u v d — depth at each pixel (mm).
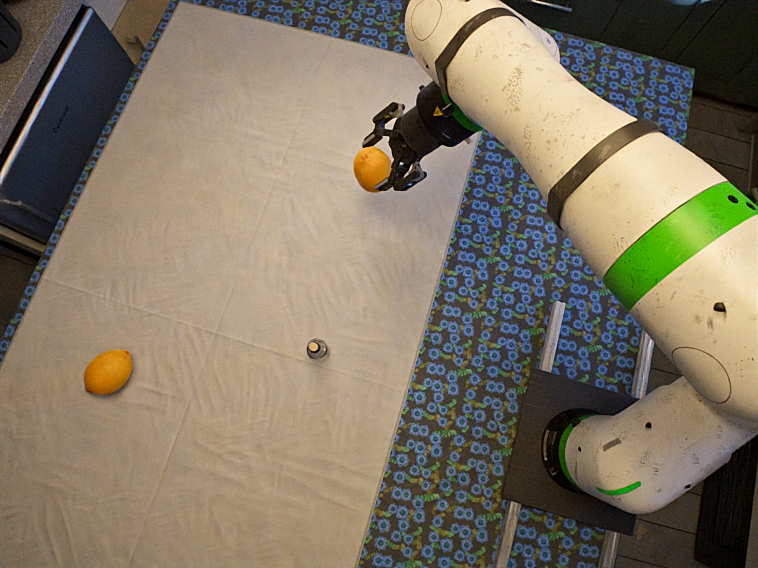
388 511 847
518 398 896
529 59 423
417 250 964
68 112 1062
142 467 861
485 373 907
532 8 1724
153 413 884
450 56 458
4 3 966
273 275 950
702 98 1964
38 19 955
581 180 368
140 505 845
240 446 871
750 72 1703
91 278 946
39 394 890
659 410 648
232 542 832
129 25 1222
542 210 988
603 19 1681
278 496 851
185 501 848
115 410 885
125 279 946
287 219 979
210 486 854
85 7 1039
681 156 345
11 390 892
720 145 1910
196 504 846
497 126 450
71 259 956
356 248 965
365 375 904
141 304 934
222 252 961
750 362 294
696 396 648
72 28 1025
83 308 931
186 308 933
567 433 777
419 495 854
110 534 832
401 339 921
